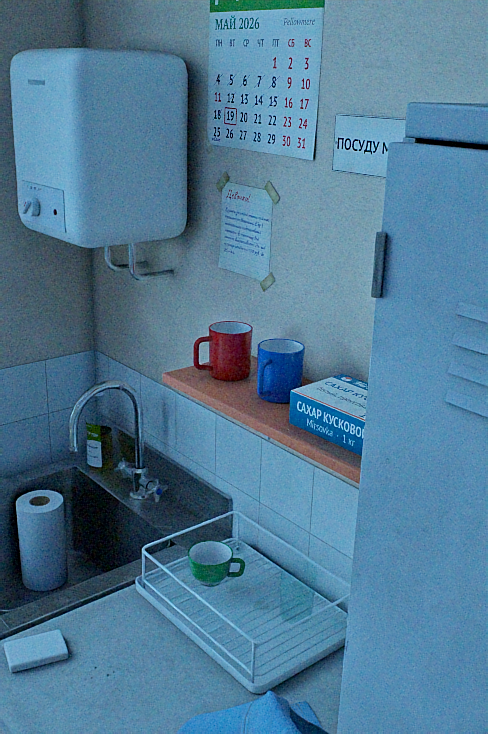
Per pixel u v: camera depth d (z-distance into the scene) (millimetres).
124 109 1425
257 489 1627
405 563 641
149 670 1339
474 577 588
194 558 1536
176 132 1509
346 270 1316
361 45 1197
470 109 535
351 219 1284
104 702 1266
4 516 1936
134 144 1458
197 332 1688
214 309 1624
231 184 1501
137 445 1849
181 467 1831
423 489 610
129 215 1494
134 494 1887
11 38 1703
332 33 1236
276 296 1466
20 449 2003
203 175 1564
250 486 1644
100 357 2046
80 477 2019
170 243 1700
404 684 670
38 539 1869
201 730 1141
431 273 564
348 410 1164
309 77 1292
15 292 1878
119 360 1977
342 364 1367
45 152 1485
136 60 1419
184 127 1523
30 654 1343
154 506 1856
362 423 1133
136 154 1467
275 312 1477
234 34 1411
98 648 1387
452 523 594
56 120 1428
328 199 1315
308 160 1333
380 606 674
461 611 604
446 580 610
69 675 1321
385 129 1191
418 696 659
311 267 1379
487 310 533
